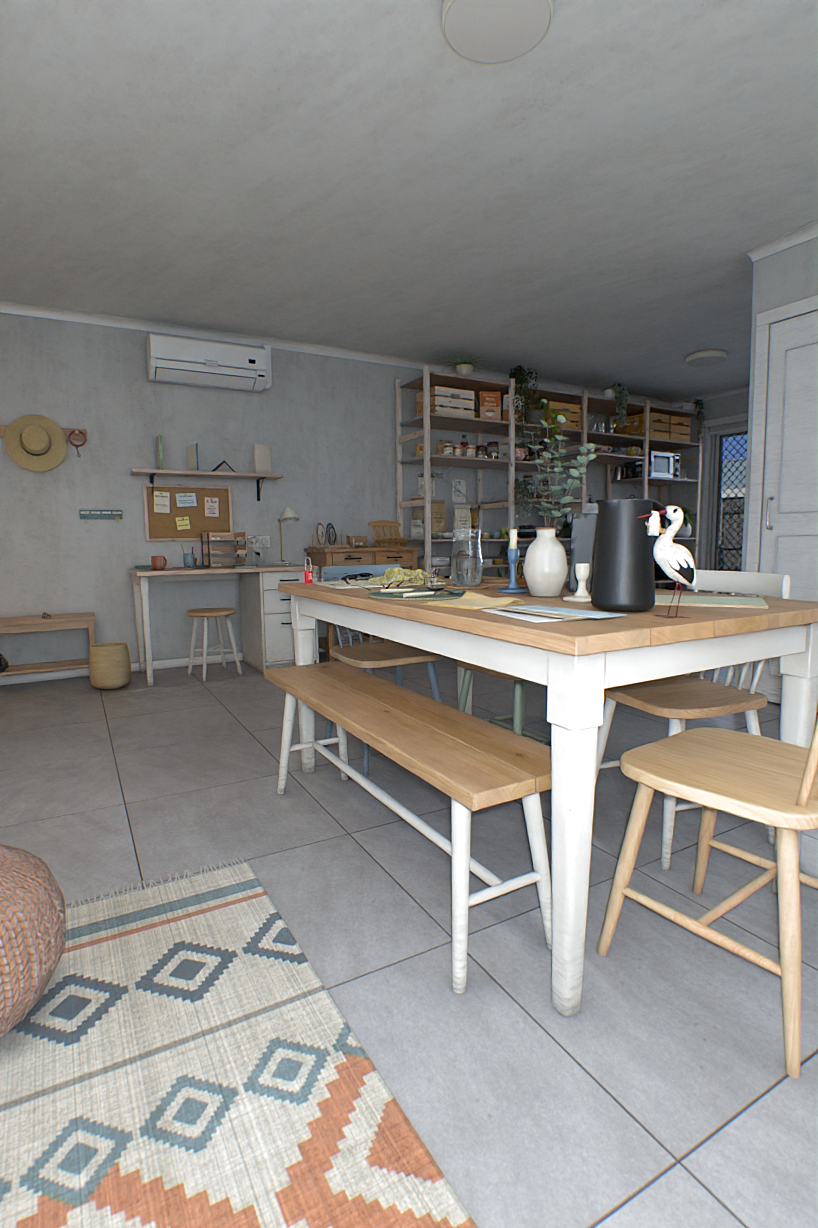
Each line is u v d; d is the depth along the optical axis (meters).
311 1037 1.100
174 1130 0.916
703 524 6.651
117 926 1.428
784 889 1.022
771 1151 0.870
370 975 1.269
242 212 2.796
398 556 4.834
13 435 3.841
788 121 2.170
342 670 2.183
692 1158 0.865
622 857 1.283
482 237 3.069
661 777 1.167
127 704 3.466
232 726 3.033
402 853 1.776
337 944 1.371
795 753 1.279
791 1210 0.786
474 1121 0.935
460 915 1.219
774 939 1.355
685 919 1.171
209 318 4.136
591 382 5.969
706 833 1.480
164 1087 0.992
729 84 1.992
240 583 4.646
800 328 3.036
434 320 4.247
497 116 2.165
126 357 4.153
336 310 4.037
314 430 4.865
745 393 6.121
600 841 1.829
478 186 2.614
